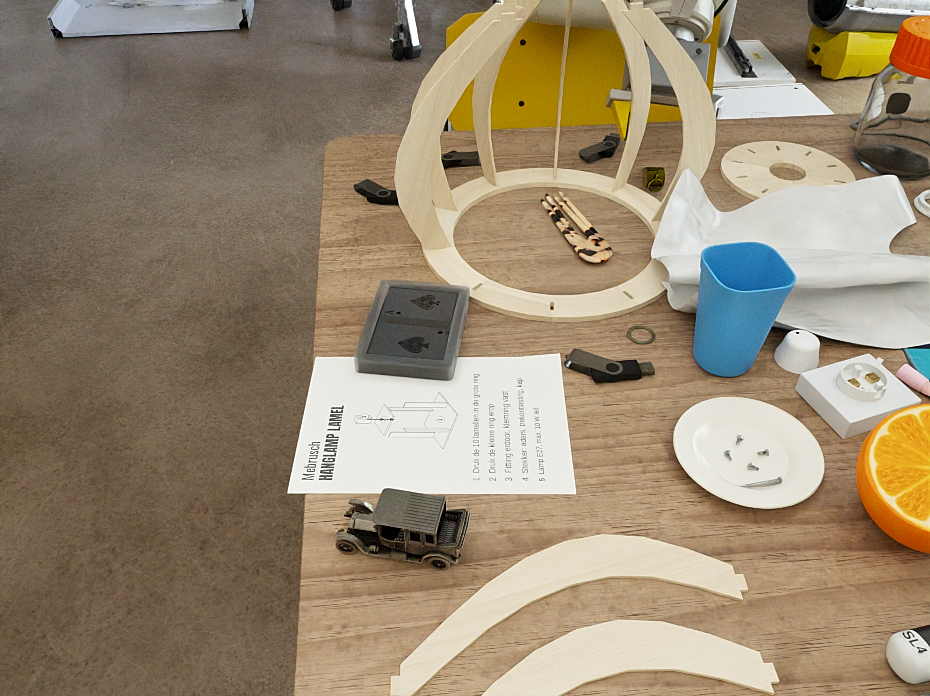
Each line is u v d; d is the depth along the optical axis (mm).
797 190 838
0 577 1403
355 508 571
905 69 874
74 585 1392
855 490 601
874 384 652
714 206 894
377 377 688
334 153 980
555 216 867
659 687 489
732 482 599
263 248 2144
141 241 2166
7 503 1520
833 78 2933
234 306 1962
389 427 645
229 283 2030
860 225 830
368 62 3057
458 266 798
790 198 835
